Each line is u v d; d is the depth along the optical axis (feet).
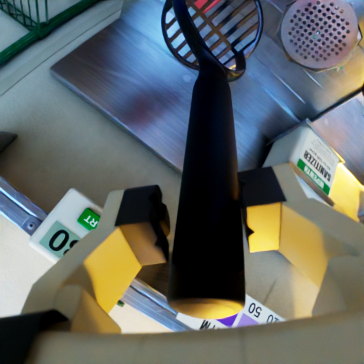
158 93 2.035
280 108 2.021
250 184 0.210
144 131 1.902
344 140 2.207
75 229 0.766
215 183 0.264
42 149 1.674
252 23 1.617
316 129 1.900
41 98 1.754
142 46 2.103
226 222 0.264
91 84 1.838
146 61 2.076
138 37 2.114
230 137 0.328
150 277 1.732
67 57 1.819
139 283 0.903
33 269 1.473
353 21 1.115
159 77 2.080
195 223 0.236
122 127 1.881
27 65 1.764
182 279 0.205
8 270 1.415
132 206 0.222
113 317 1.574
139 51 2.077
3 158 1.561
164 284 1.493
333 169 1.875
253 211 0.194
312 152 1.824
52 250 0.724
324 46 1.275
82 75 1.829
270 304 2.023
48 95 1.780
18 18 1.831
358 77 1.508
